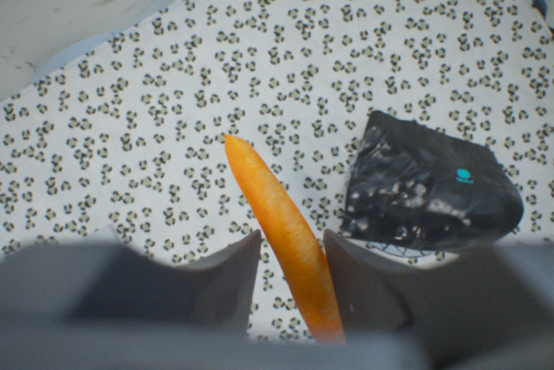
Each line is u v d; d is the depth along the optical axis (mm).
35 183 361
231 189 361
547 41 367
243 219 360
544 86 365
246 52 366
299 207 360
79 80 365
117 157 362
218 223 359
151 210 360
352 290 81
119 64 366
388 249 325
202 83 365
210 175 361
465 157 303
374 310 61
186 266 64
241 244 98
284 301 356
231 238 359
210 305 59
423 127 320
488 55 366
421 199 290
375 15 368
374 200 312
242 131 363
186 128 363
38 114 364
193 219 360
